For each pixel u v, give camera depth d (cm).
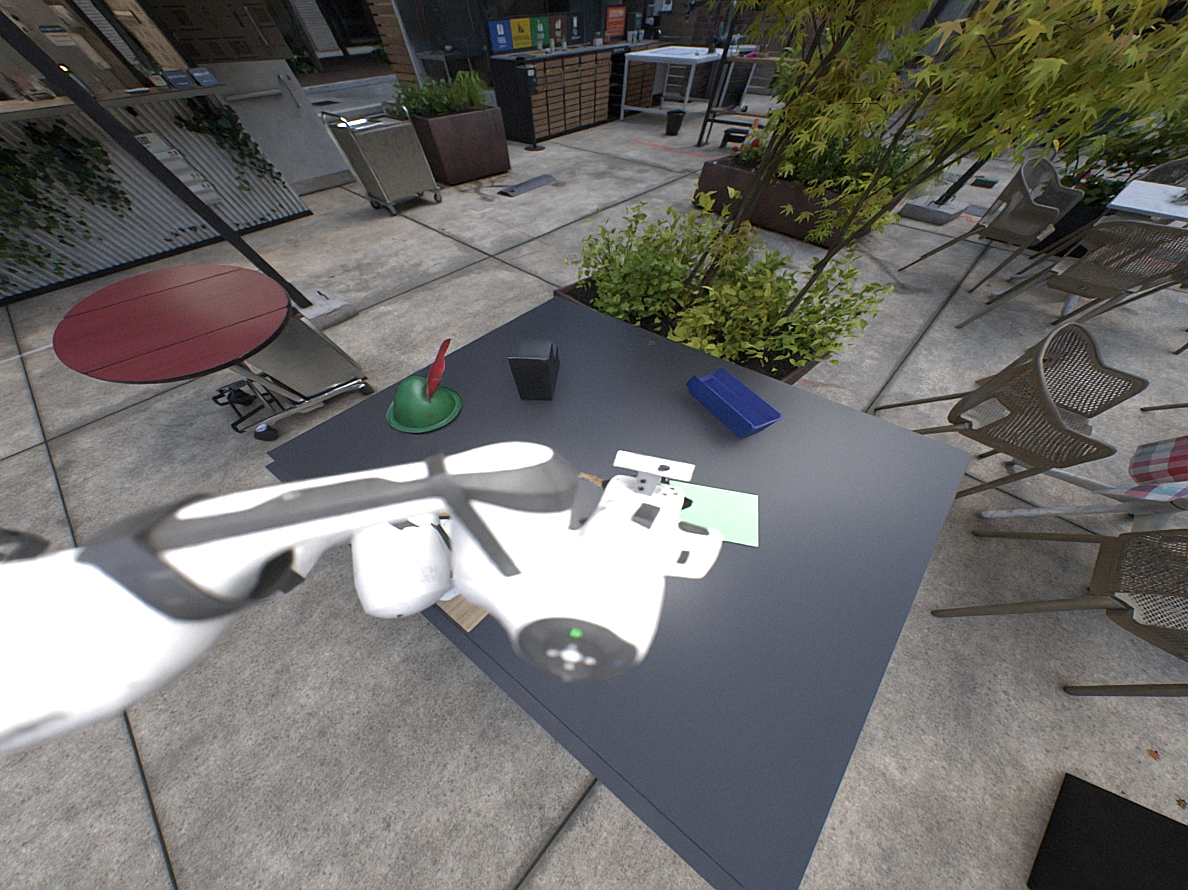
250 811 99.8
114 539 13.1
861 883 90.5
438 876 92.1
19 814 100.0
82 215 259.0
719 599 67.5
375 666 120.6
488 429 93.8
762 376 104.8
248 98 313.7
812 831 49.2
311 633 126.9
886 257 288.1
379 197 343.4
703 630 64.4
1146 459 103.1
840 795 100.3
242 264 294.8
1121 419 182.1
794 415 95.4
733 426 90.0
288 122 341.0
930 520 76.7
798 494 80.9
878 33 72.1
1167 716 109.9
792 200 289.0
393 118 310.7
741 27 606.5
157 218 285.5
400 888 91.0
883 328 230.9
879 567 70.8
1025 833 95.4
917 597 131.7
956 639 123.2
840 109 80.2
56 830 98.1
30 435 184.9
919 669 118.1
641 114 596.2
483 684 117.1
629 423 94.4
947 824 96.6
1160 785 100.7
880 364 209.9
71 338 123.4
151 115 250.6
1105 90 59.1
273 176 311.4
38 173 230.5
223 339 121.9
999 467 165.5
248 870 93.2
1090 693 109.4
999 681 115.8
